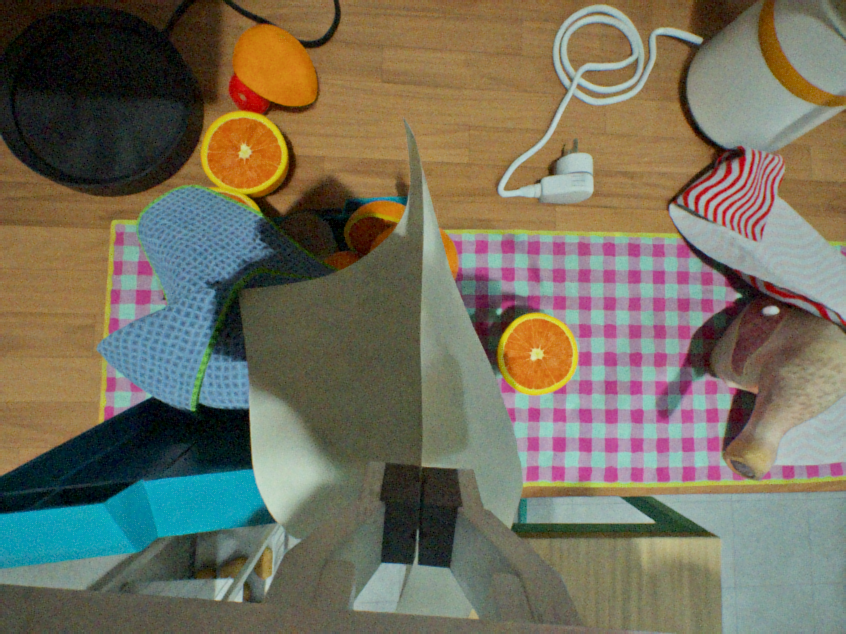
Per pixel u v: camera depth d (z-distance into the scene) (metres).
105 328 0.317
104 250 0.322
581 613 0.437
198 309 0.205
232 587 0.730
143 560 0.821
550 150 0.360
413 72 0.355
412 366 0.193
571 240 0.355
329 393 0.175
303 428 0.157
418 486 0.082
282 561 0.058
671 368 0.354
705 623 0.448
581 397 0.346
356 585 0.071
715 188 0.346
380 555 0.078
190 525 0.158
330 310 0.225
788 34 0.275
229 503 0.158
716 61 0.331
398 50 0.355
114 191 0.314
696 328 0.359
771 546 1.288
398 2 0.358
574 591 0.438
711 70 0.336
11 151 0.300
